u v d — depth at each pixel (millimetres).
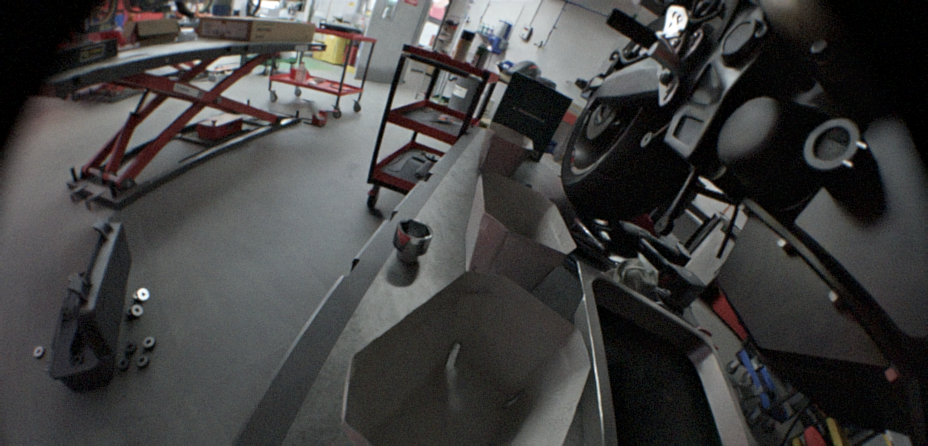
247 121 1961
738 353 2102
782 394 2617
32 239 667
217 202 1297
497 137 665
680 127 240
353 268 391
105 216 945
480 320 294
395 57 4401
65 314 554
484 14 3442
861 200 75
